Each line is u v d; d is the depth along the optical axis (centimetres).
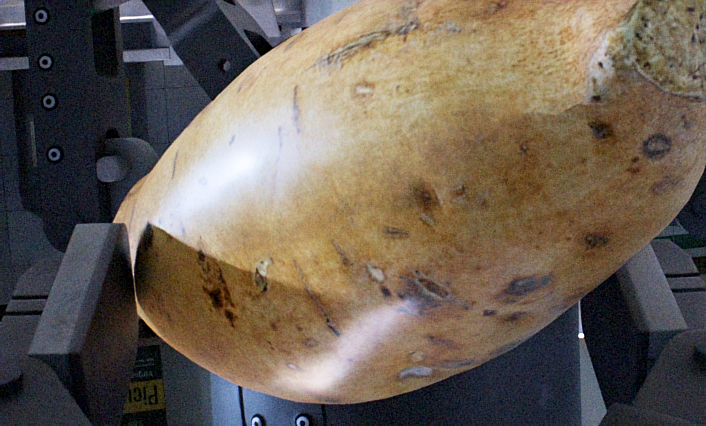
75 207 24.7
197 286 17.3
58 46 24.7
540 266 15.4
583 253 15.5
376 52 15.3
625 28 14.0
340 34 15.8
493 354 17.5
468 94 14.6
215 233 16.8
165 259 17.8
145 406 332.6
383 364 17.0
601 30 14.2
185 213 17.3
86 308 15.9
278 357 17.1
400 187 14.9
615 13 14.2
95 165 24.7
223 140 16.6
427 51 15.0
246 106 16.4
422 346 16.6
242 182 16.2
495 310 16.1
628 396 16.7
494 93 14.5
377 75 15.1
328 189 15.4
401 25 15.4
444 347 16.7
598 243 15.5
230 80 24.3
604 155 14.5
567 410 24.6
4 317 16.4
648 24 14.1
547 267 15.4
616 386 17.4
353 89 15.3
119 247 17.8
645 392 14.7
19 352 15.6
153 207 18.2
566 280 15.8
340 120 15.2
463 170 14.7
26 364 14.6
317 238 15.6
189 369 353.9
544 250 15.2
